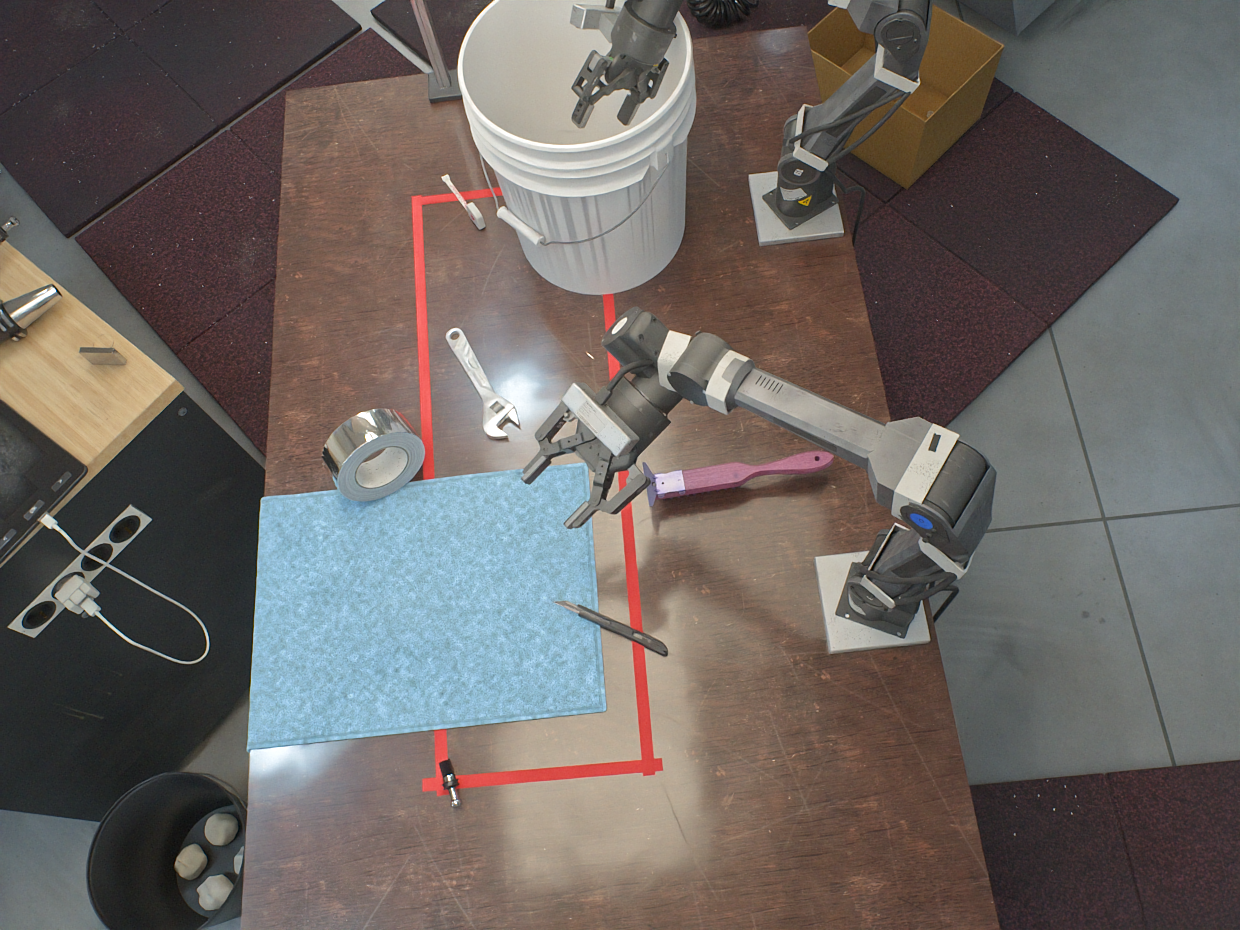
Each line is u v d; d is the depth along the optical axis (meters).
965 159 2.560
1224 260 2.418
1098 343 2.357
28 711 1.602
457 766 1.316
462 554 1.425
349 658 1.378
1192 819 1.931
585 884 1.250
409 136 1.730
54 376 1.456
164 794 1.927
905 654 1.331
